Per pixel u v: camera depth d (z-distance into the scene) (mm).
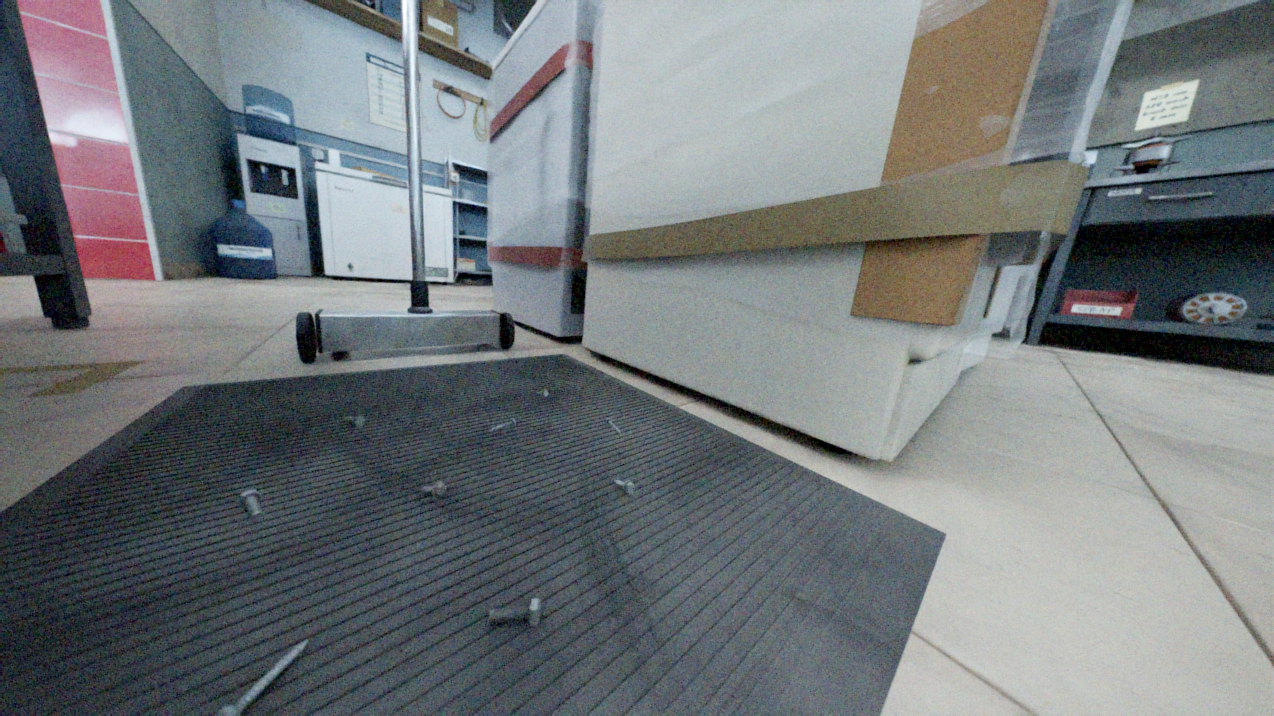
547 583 179
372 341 565
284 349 589
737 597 178
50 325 622
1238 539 270
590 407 426
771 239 366
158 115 1576
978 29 243
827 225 322
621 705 129
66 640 135
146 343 559
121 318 724
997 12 235
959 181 251
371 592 165
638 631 157
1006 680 153
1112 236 1793
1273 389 1016
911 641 167
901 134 280
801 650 154
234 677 129
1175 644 177
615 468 293
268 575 171
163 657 133
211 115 2149
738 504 256
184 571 169
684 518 237
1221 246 1682
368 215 2548
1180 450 453
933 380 382
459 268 3428
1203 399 789
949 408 558
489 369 552
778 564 203
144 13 1521
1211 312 1442
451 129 3320
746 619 167
